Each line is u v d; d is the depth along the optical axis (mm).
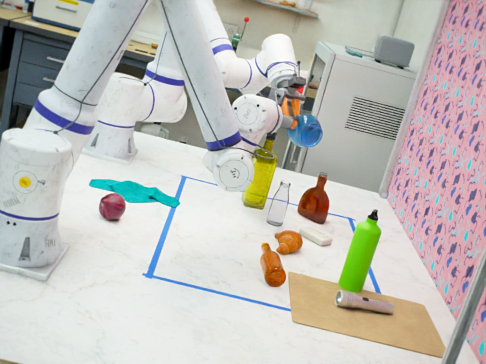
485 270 1272
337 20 4701
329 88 3272
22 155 1554
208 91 1635
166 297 1693
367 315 1882
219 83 1649
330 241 2338
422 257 2439
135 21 1666
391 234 2642
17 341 1361
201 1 2350
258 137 1820
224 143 1675
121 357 1400
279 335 1657
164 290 1726
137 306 1614
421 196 2627
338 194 2989
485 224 1976
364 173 3392
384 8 4684
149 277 1772
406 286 2171
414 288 2172
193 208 2349
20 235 1605
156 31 4705
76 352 1376
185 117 4874
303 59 4772
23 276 1611
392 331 1827
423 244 2464
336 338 1718
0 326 1394
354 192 3089
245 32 4715
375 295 2027
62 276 1659
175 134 4908
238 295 1806
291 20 4697
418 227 2568
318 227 2498
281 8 4674
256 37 4726
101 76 1738
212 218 2304
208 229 2199
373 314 1898
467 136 2302
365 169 3386
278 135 4920
